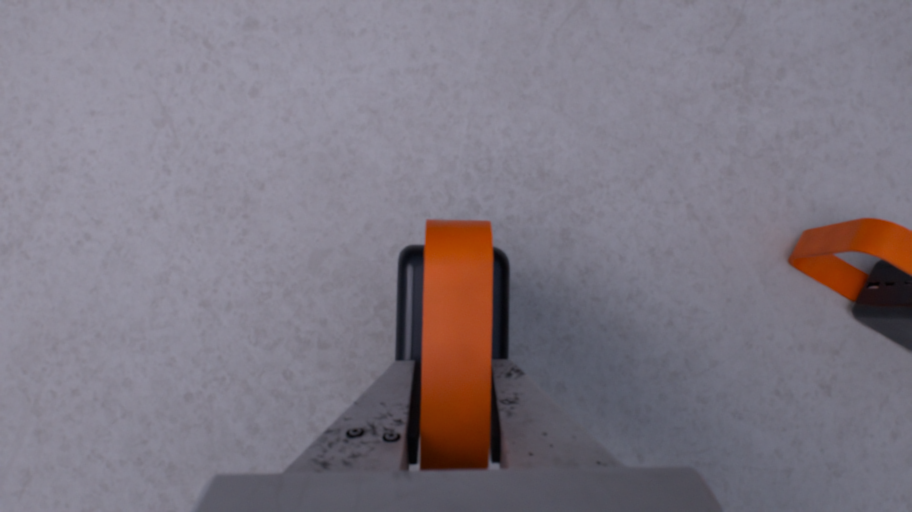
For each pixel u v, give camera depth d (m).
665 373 0.292
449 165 0.296
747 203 0.298
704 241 0.297
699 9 0.304
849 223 0.254
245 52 0.297
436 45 0.299
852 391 0.294
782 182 0.300
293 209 0.292
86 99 0.293
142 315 0.287
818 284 0.297
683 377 0.292
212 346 0.287
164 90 0.294
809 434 0.292
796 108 0.302
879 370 0.295
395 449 0.118
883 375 0.295
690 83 0.302
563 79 0.300
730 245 0.297
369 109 0.296
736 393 0.292
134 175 0.291
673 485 0.078
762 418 0.292
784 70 0.303
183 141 0.293
